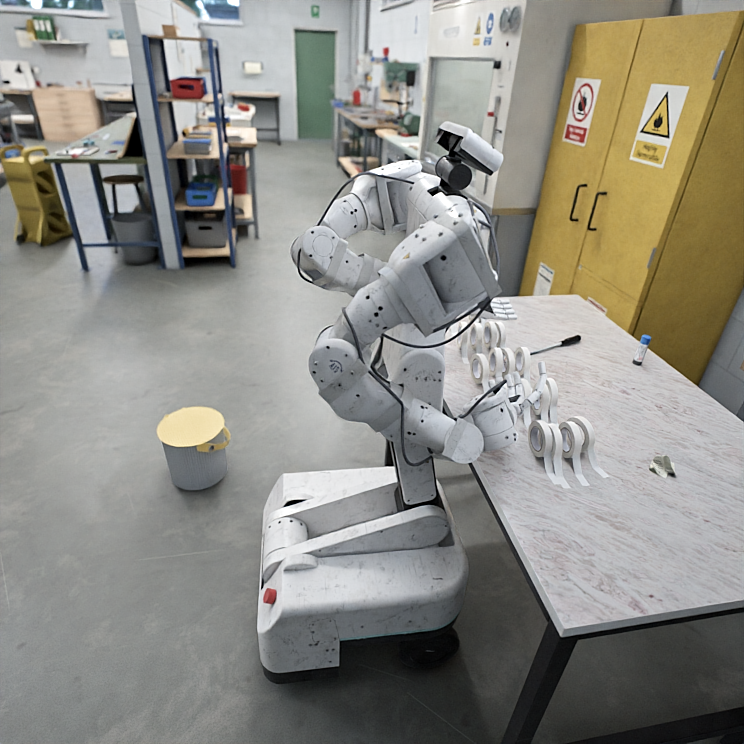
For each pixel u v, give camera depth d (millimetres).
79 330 3237
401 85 6147
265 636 1315
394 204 1195
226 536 1913
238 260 4453
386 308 831
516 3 2369
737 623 1700
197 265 4305
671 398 1381
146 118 3598
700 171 1817
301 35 10000
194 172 5620
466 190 3123
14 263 4161
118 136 4625
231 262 4267
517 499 1033
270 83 10230
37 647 1531
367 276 1173
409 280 802
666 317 2146
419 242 815
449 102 3779
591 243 2341
